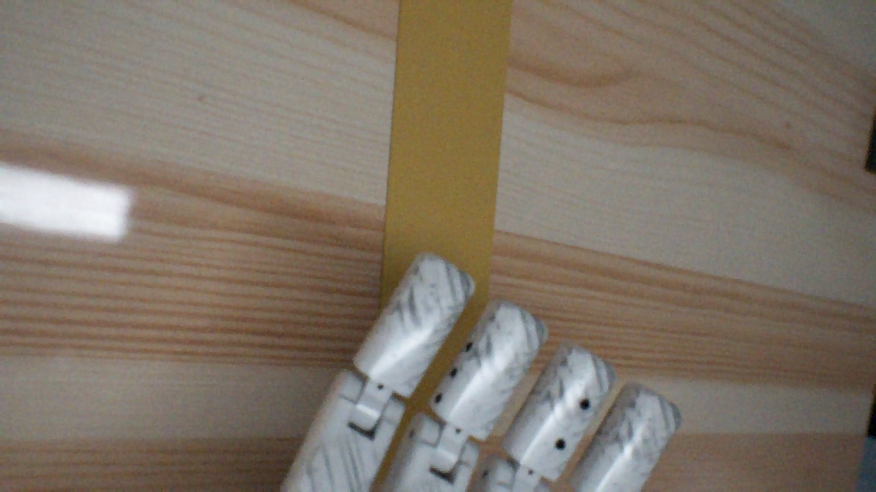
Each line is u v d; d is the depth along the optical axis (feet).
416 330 0.458
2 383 0.591
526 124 0.870
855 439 1.439
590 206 0.946
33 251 0.592
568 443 0.488
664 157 1.017
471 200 0.833
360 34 0.734
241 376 0.705
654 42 0.978
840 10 1.227
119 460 0.650
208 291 0.677
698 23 1.025
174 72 0.638
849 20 1.246
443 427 0.478
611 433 0.507
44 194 0.592
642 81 0.974
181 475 0.683
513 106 0.855
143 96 0.626
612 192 0.967
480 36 0.813
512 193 0.870
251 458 0.721
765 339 1.215
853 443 1.436
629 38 0.951
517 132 0.863
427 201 0.799
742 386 1.193
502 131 0.850
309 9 0.701
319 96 0.717
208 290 0.677
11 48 0.568
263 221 0.699
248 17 0.668
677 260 1.060
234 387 0.703
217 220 0.674
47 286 0.601
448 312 0.462
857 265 1.362
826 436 1.372
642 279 1.021
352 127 0.741
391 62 0.757
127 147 0.623
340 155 0.737
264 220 0.700
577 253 0.943
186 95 0.646
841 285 1.337
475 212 0.838
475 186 0.834
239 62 0.669
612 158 0.959
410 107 0.773
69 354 0.617
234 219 0.683
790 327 1.255
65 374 0.617
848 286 1.352
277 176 0.702
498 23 0.825
